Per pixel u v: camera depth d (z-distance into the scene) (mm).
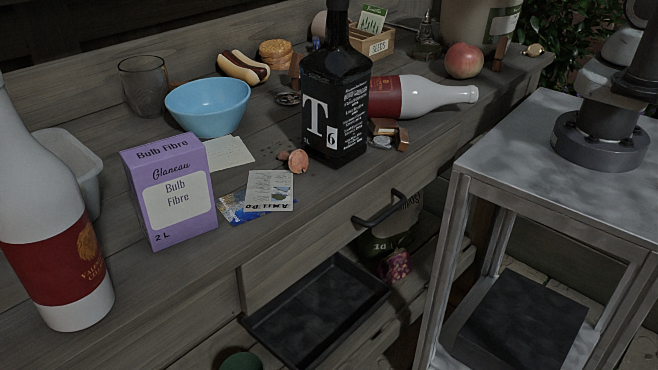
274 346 1215
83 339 504
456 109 946
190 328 636
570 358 1306
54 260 448
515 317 1290
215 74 1068
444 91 877
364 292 1364
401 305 1334
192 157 572
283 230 665
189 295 579
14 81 789
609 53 832
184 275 579
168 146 572
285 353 1199
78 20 915
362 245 1451
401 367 1444
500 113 1152
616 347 869
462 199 942
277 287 715
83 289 485
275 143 832
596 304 1652
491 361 1208
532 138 993
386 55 1168
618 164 882
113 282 569
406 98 854
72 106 875
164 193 574
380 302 1274
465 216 988
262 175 750
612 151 870
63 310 486
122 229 645
